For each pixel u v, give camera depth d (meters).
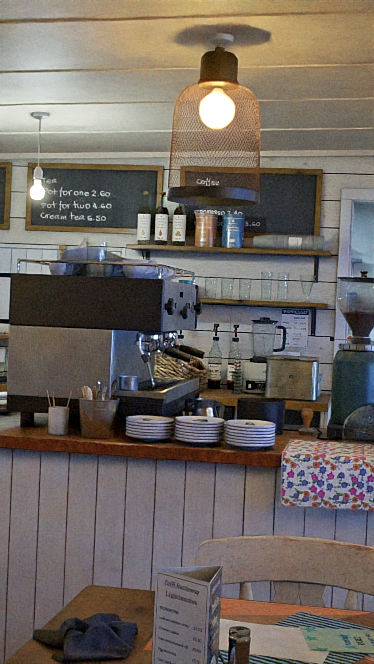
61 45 3.505
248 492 3.183
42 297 3.437
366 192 5.668
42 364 3.445
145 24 3.231
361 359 3.511
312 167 5.729
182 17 3.134
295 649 1.800
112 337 3.406
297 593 2.212
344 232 5.692
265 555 2.222
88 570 3.270
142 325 3.384
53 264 3.513
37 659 1.709
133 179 5.882
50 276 3.432
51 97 4.373
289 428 3.752
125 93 4.269
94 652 1.741
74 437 3.288
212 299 5.591
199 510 3.208
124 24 3.235
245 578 2.213
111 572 3.258
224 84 3.330
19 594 3.308
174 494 3.220
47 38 3.417
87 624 1.829
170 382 3.854
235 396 5.294
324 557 2.209
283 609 2.054
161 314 3.374
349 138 5.288
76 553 3.275
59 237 5.972
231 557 2.216
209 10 3.069
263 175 5.763
